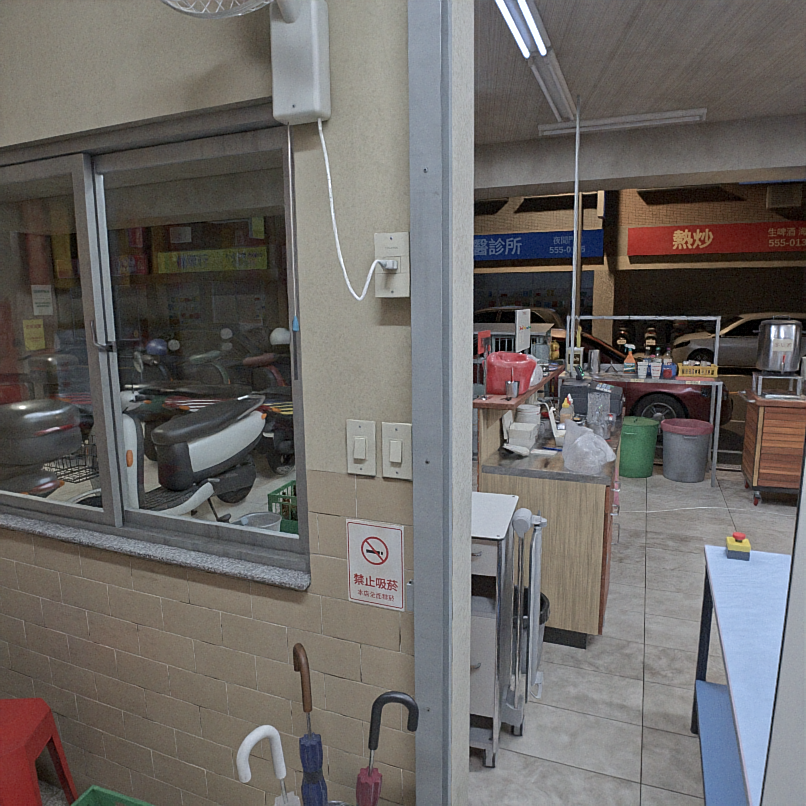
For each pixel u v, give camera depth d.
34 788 1.554
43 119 1.505
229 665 1.553
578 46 3.226
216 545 1.587
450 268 1.149
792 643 0.860
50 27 1.451
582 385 3.936
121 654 1.711
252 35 1.244
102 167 1.559
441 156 1.069
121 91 1.397
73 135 1.499
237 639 1.527
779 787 0.897
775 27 2.956
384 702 1.171
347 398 1.293
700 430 5.094
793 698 0.870
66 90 1.461
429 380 1.144
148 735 1.725
